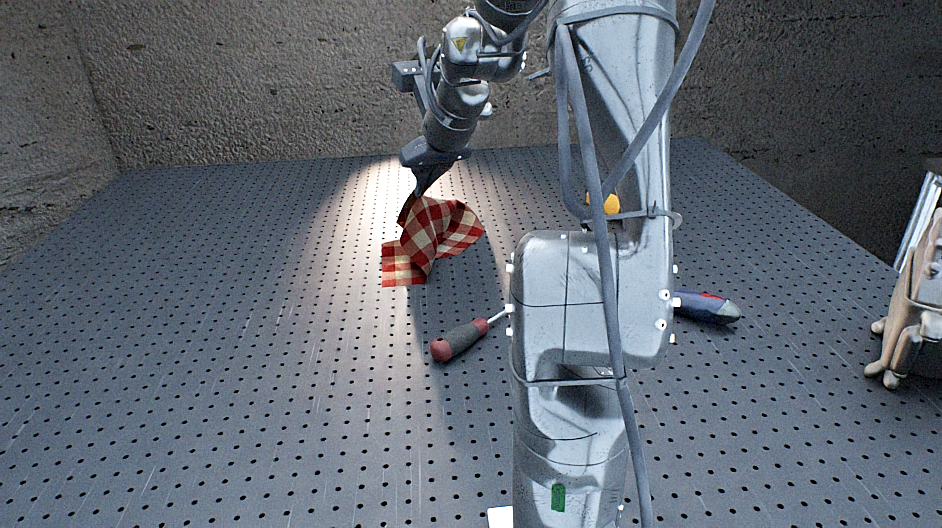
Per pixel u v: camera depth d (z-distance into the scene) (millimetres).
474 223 1177
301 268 1066
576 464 423
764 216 1196
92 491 645
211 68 1784
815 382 762
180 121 1858
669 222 379
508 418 722
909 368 716
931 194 1769
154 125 1850
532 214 1238
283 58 1786
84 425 734
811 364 793
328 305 956
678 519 593
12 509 628
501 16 646
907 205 2202
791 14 1833
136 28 1719
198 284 1028
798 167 2098
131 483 653
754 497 612
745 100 1958
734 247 1085
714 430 695
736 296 943
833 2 1827
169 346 872
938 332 658
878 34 1882
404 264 1065
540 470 439
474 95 784
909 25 1875
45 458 689
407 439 697
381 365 819
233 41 1756
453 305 945
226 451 690
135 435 717
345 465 666
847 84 1957
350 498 627
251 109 1848
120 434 719
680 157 1514
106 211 1321
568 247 380
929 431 684
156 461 680
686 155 1526
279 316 936
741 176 1393
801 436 683
